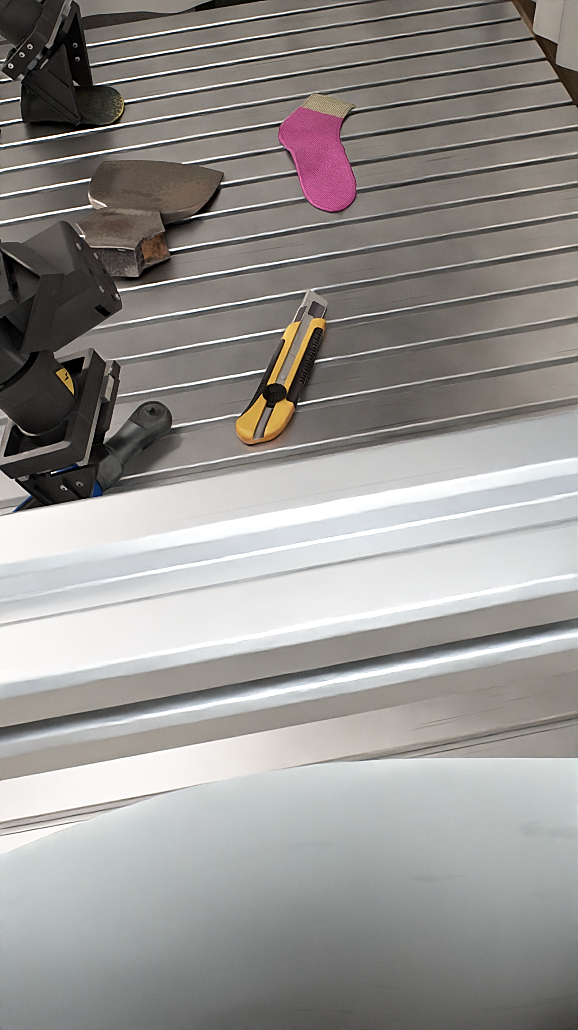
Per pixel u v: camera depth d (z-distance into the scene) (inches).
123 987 7.47
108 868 5.18
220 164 44.41
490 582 5.22
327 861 5.97
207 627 5.19
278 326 38.38
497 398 35.58
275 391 35.34
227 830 5.24
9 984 6.19
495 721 28.75
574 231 40.28
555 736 28.36
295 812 5.16
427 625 5.25
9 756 5.70
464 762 4.74
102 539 5.55
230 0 83.01
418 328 37.79
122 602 5.35
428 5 50.86
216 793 4.74
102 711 5.75
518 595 5.20
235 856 5.65
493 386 35.91
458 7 50.76
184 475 34.67
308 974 8.95
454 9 50.82
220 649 5.14
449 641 5.46
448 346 37.16
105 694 5.26
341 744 28.70
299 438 35.18
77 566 5.54
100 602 5.63
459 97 46.46
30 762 5.82
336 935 7.65
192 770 28.58
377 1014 10.53
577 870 5.95
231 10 51.92
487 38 48.74
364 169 43.47
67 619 5.27
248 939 7.48
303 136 44.91
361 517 5.63
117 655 5.13
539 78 46.51
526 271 39.14
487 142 44.23
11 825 28.35
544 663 5.93
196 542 5.56
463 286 38.91
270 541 5.67
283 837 5.50
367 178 43.10
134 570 5.68
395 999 9.71
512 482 5.63
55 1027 7.66
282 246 40.98
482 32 49.07
